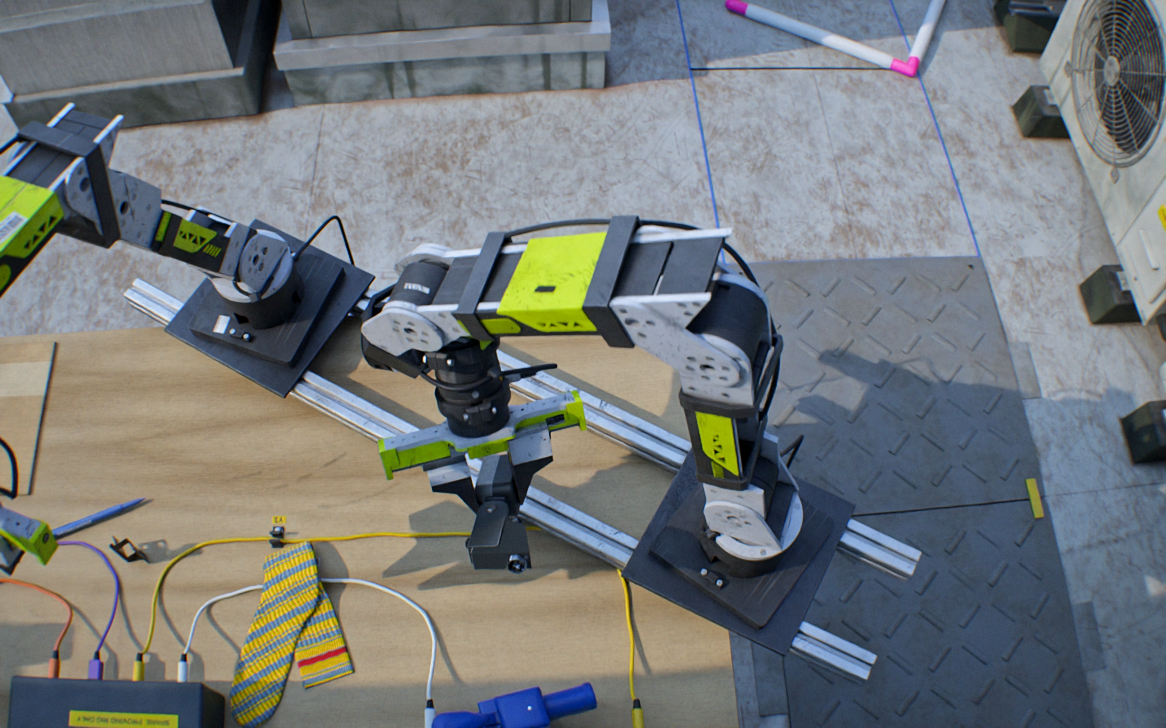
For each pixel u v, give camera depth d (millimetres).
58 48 2179
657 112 2450
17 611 1036
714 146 2400
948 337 2144
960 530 1928
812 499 1081
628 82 2498
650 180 2347
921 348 2130
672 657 1034
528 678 1022
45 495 1106
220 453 1138
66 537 1082
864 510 1952
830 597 1867
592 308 691
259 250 1064
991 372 2102
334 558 1081
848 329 2151
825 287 2200
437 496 1118
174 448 1140
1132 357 2134
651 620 1053
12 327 2142
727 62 2539
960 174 2377
